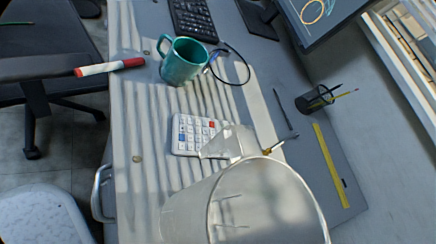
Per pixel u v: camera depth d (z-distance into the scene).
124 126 0.374
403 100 0.607
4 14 0.588
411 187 0.588
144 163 0.364
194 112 0.470
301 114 0.701
